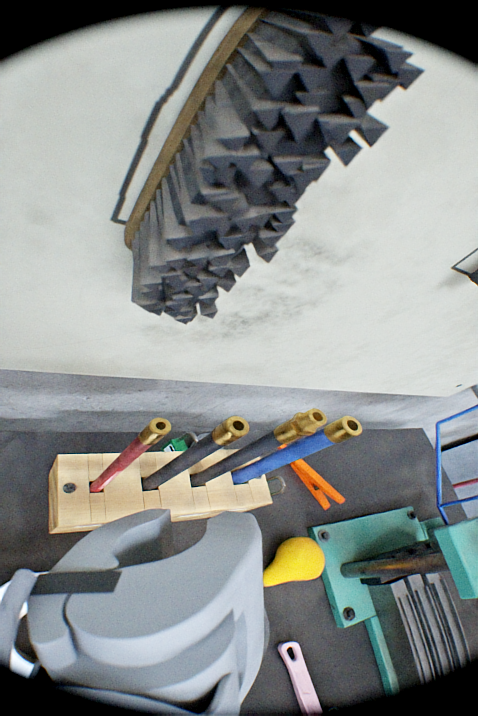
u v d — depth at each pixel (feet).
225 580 0.405
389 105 0.552
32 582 0.368
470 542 1.351
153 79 0.467
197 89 0.449
